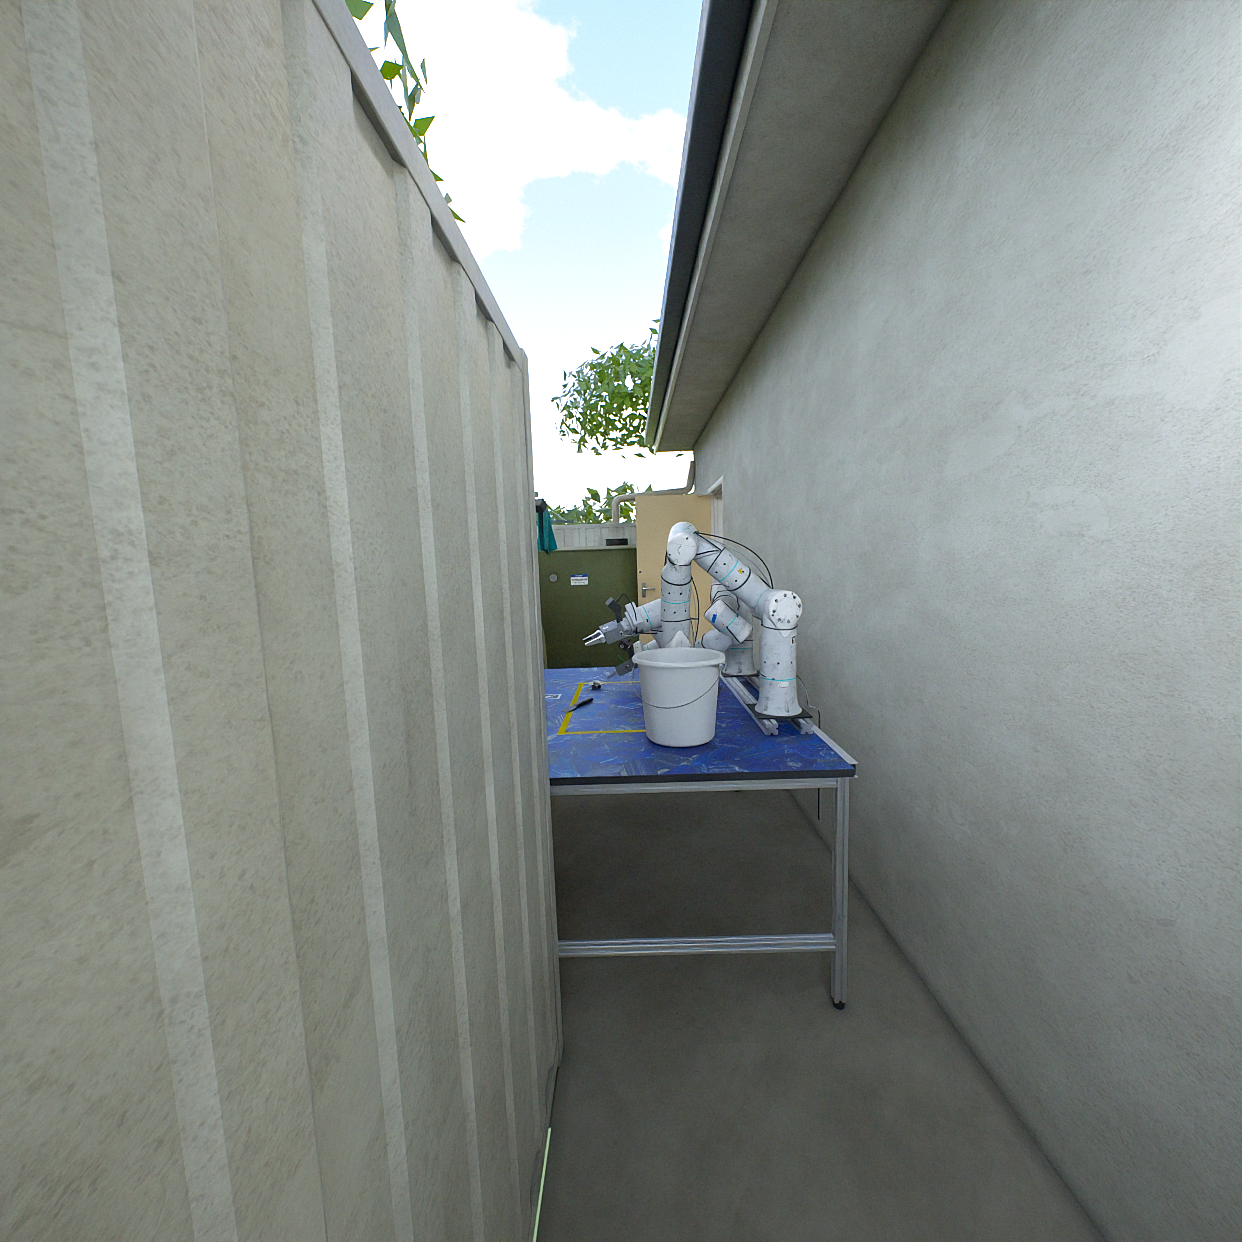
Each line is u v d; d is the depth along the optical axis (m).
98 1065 0.232
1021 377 1.166
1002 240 1.210
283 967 0.341
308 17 0.404
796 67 1.531
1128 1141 0.969
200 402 0.289
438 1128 0.609
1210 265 0.787
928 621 1.561
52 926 0.216
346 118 0.457
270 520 0.356
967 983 1.432
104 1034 0.235
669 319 3.302
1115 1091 0.992
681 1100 1.319
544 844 1.316
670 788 1.497
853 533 2.057
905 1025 1.506
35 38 0.219
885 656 1.832
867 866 2.031
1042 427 1.113
